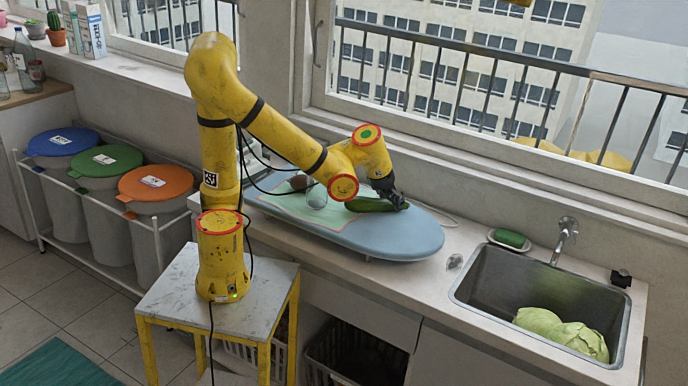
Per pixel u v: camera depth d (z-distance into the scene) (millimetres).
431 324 1358
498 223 1623
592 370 1161
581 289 1456
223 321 1279
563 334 1276
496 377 1303
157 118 2324
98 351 2168
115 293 2474
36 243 2737
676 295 1421
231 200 1366
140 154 2340
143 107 2345
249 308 1324
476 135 1640
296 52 1804
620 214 1437
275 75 1858
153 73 2198
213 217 1299
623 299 1391
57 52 2366
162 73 2206
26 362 2084
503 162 1626
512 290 1580
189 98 1991
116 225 2315
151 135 2400
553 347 1214
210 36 1196
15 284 2483
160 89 2061
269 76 1875
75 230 2517
